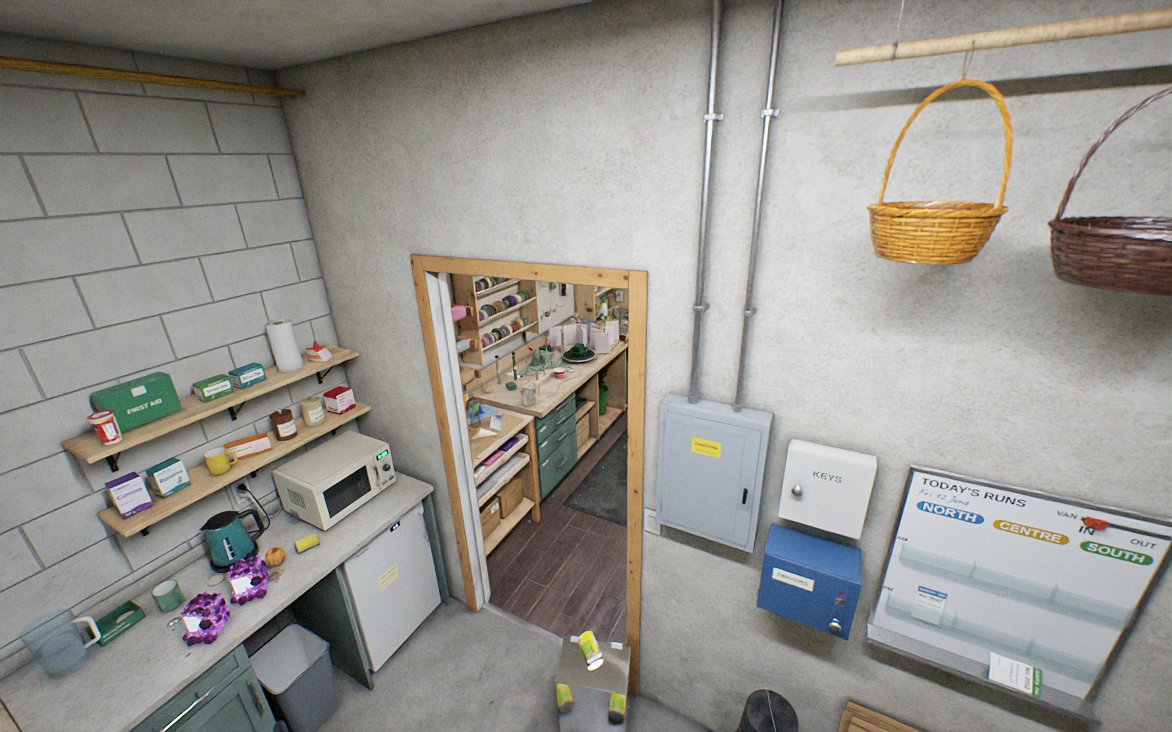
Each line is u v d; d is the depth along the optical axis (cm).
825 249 132.6
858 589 145.3
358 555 230.6
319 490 221.8
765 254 140.6
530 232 177.6
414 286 218.0
